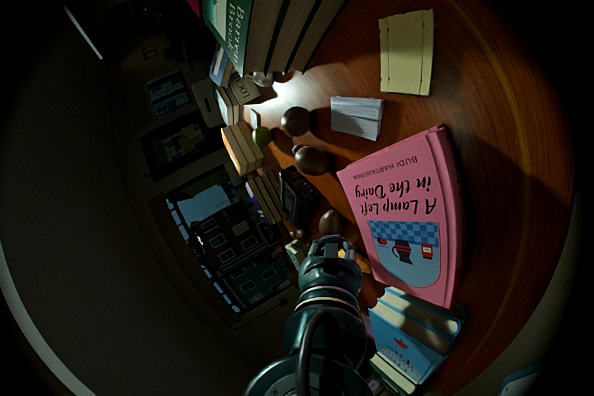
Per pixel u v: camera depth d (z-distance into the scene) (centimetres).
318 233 48.3
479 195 6.8
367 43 8.3
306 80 18.9
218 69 29.1
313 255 17.7
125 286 104.4
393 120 12.2
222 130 52.1
